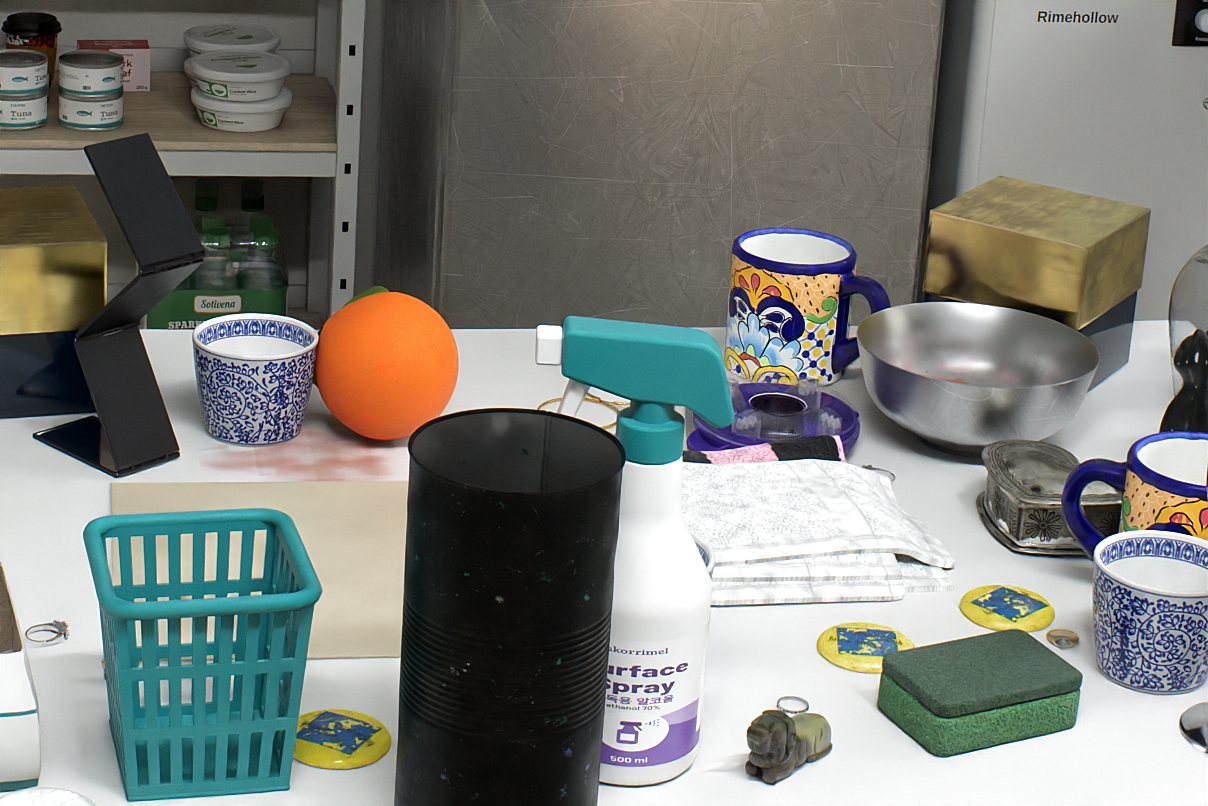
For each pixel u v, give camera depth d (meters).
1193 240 3.076
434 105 2.989
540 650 1.108
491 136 2.889
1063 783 1.233
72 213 1.688
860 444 1.677
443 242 2.914
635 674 1.199
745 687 1.327
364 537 1.489
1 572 1.266
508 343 1.840
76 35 3.518
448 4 2.912
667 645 1.198
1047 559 1.503
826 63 2.932
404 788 1.153
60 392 1.650
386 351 1.597
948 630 1.403
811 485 1.526
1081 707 1.315
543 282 2.939
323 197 3.590
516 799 1.124
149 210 1.537
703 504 1.490
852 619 1.413
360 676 1.319
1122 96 3.016
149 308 1.588
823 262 1.832
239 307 3.291
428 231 3.024
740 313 1.784
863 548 1.459
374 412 1.603
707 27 2.899
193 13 3.536
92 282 1.639
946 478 1.624
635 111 2.909
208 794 1.186
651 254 2.952
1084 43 2.992
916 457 1.658
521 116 2.889
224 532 1.251
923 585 1.452
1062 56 2.991
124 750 1.168
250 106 3.221
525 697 1.112
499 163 2.897
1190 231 3.073
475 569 1.100
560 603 1.106
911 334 1.755
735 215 2.957
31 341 1.636
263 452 1.614
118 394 1.574
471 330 1.863
